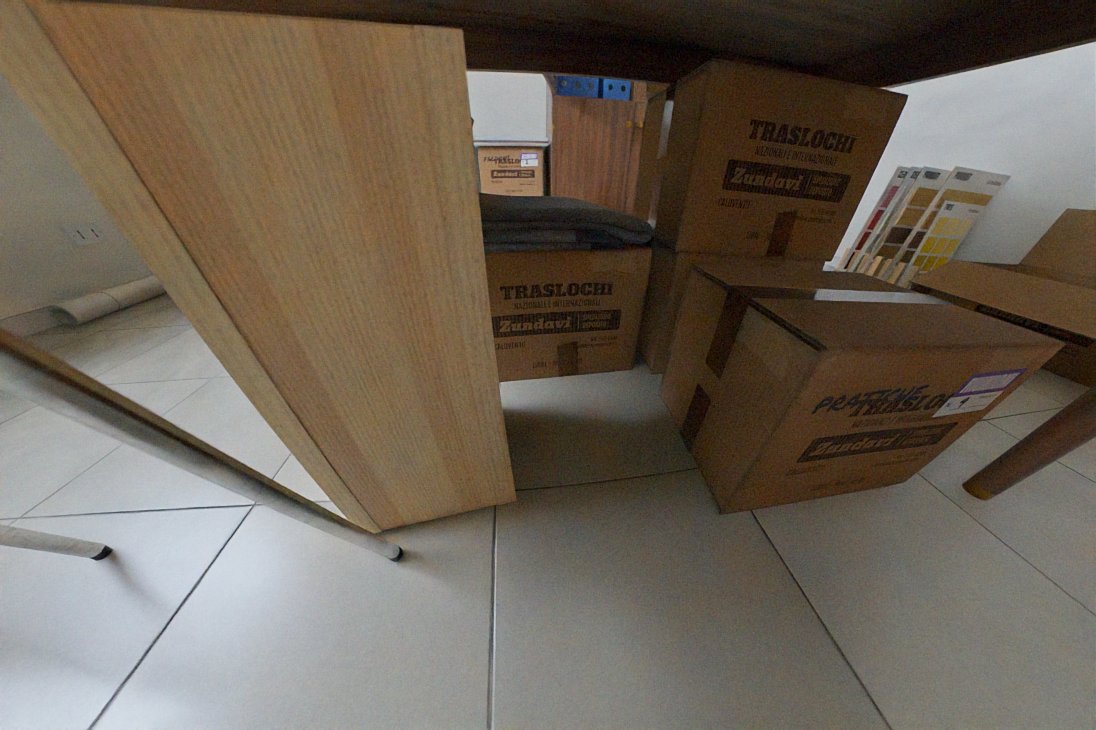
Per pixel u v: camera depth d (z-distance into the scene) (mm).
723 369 415
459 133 178
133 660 254
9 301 828
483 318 262
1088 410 320
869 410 314
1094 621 288
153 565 328
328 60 140
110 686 237
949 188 1077
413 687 261
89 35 108
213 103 134
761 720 243
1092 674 251
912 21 418
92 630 269
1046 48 326
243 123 142
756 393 349
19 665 240
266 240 177
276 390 233
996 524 395
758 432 347
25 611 275
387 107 160
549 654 290
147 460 462
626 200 1868
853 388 286
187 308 179
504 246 490
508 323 610
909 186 1221
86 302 955
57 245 939
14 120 833
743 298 362
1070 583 322
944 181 1170
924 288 1187
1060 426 343
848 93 415
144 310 1061
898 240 1338
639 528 412
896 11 401
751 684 265
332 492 319
